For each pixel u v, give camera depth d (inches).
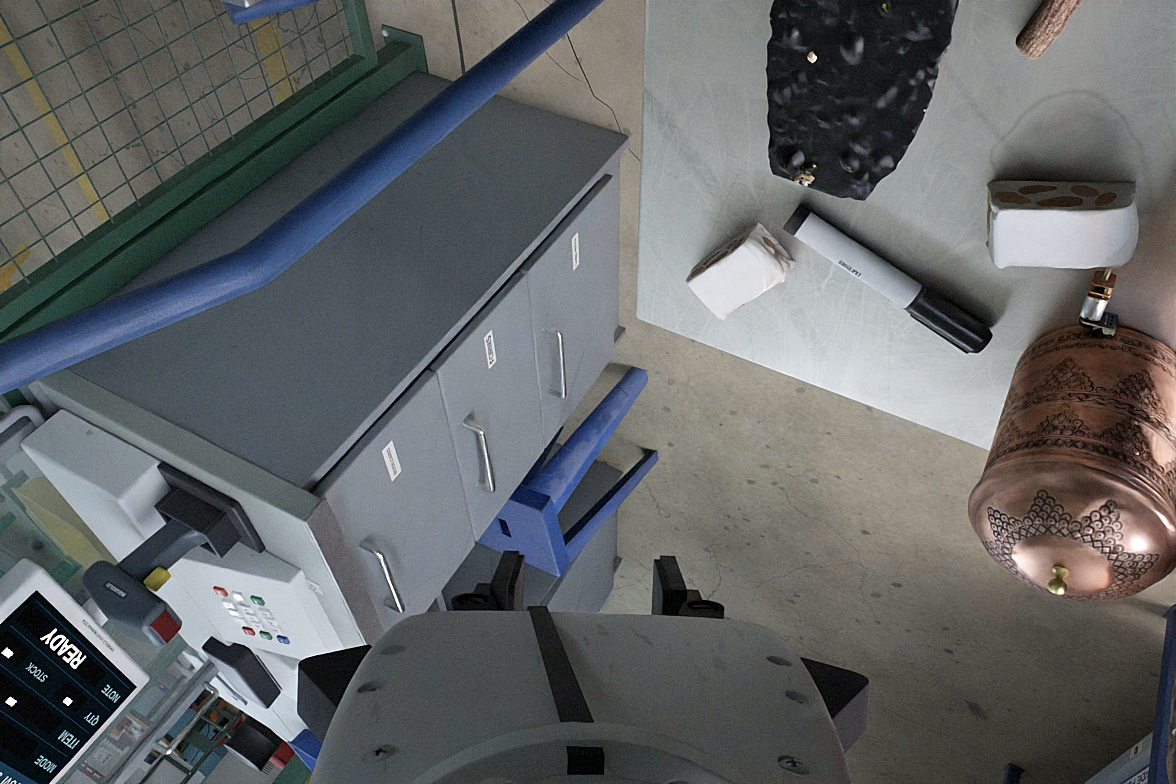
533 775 4.49
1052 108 16.07
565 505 94.40
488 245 55.98
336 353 49.49
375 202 58.85
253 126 58.70
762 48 18.03
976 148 17.28
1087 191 16.44
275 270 22.60
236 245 55.73
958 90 16.68
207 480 44.72
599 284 67.69
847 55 16.37
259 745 288.40
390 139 25.60
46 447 46.70
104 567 43.09
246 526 45.73
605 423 79.24
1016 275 18.75
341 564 46.21
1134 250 17.13
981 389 21.32
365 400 47.17
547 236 58.84
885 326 21.41
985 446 22.53
